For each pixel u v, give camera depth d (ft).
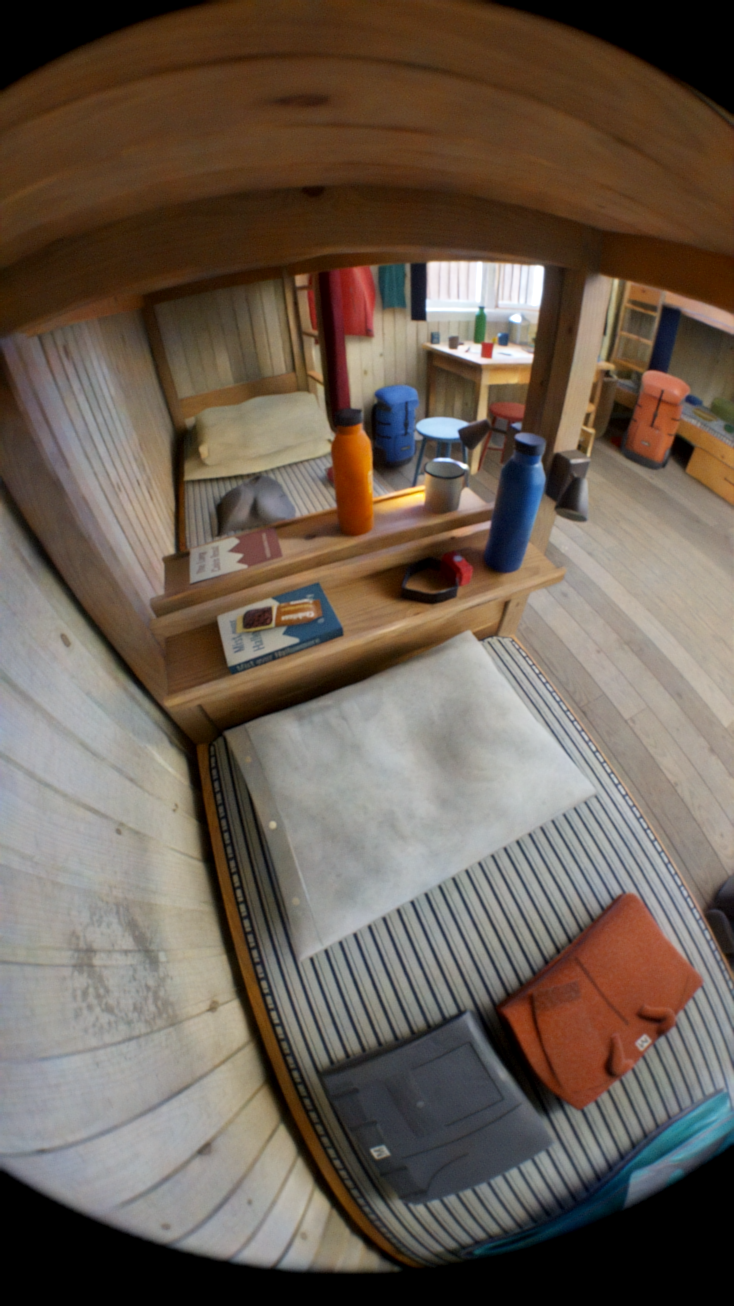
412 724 2.309
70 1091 0.416
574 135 0.282
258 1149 0.821
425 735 2.274
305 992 1.603
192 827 2.287
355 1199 0.661
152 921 1.343
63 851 1.021
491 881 1.937
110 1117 0.451
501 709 2.272
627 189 0.467
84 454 2.198
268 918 1.880
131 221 0.734
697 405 8.100
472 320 7.354
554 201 0.793
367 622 1.974
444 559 2.090
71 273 0.776
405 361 7.741
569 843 2.007
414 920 1.839
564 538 6.307
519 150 0.426
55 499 1.268
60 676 1.403
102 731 1.621
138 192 0.531
